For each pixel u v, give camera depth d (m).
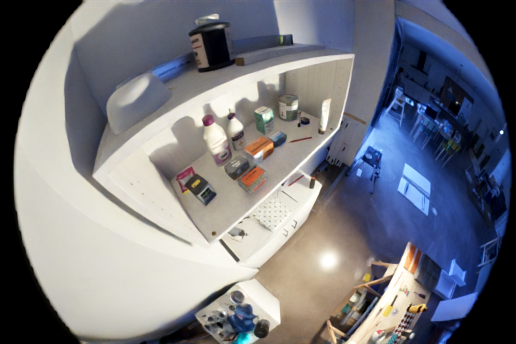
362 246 1.506
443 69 1.907
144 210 0.194
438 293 0.586
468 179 1.459
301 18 0.529
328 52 0.351
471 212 0.995
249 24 0.422
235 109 0.641
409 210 1.627
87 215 0.090
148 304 0.268
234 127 0.561
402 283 0.591
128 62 0.244
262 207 1.040
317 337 0.909
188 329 1.009
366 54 1.015
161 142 0.474
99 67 0.175
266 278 1.448
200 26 0.186
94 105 0.208
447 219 1.270
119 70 0.237
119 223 0.152
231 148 0.663
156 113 0.160
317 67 0.551
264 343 0.933
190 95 0.176
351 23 0.797
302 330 1.003
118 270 0.148
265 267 1.529
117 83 0.257
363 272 1.305
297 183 1.151
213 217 0.473
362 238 1.567
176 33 0.290
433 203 1.556
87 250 0.091
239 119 0.692
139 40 0.222
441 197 1.559
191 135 0.557
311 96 0.691
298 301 1.242
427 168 2.012
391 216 1.650
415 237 1.354
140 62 0.275
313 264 1.487
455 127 2.045
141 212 0.191
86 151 0.135
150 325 0.374
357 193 1.962
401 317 0.414
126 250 0.153
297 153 0.609
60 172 0.060
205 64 0.243
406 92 4.144
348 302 1.118
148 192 0.248
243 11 0.362
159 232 0.272
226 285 0.808
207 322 0.587
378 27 0.678
